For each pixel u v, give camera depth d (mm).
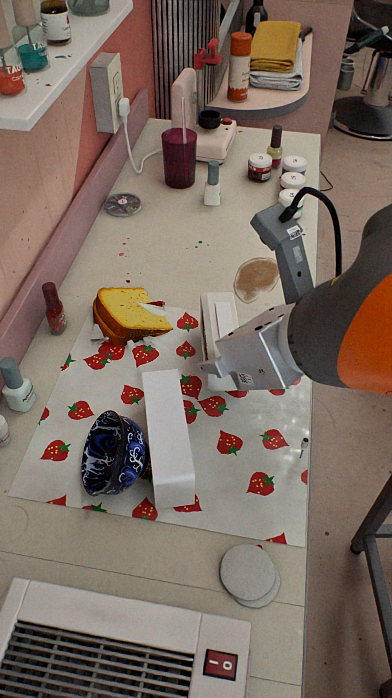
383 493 1185
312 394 702
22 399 654
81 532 570
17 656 431
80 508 589
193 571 545
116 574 541
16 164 686
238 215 976
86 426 660
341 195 2608
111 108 931
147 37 1213
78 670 428
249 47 1329
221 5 1393
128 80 1116
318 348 448
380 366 384
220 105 1407
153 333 757
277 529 575
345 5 1756
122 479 550
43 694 419
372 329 380
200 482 611
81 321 785
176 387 615
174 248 906
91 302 813
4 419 619
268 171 1039
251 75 1482
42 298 771
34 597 442
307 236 936
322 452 1628
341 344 416
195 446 643
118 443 623
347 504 1514
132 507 589
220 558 554
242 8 1816
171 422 582
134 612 436
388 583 1368
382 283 374
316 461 1607
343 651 1260
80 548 559
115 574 541
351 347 406
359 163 2824
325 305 440
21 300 711
